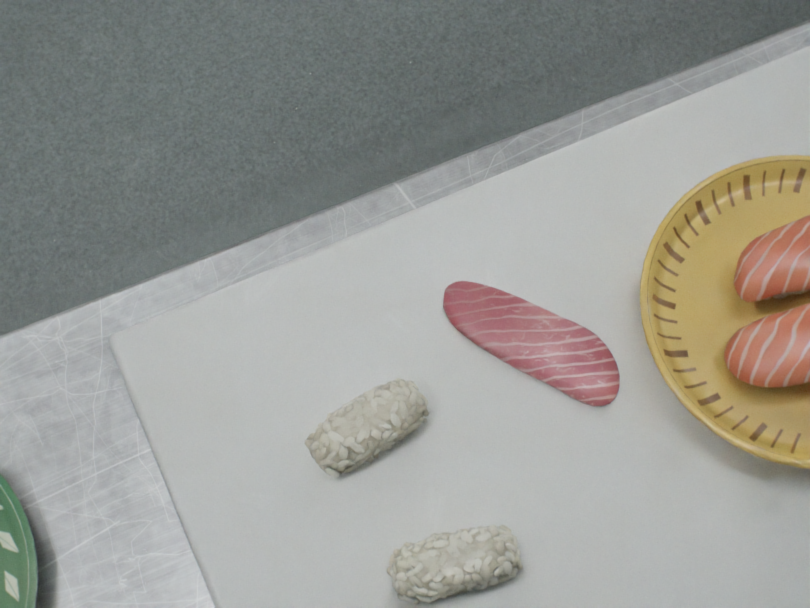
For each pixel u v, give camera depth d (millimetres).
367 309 643
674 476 612
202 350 636
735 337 607
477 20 1719
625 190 665
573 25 1715
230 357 634
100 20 1721
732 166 646
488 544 581
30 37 1713
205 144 1656
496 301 637
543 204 663
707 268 634
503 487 611
